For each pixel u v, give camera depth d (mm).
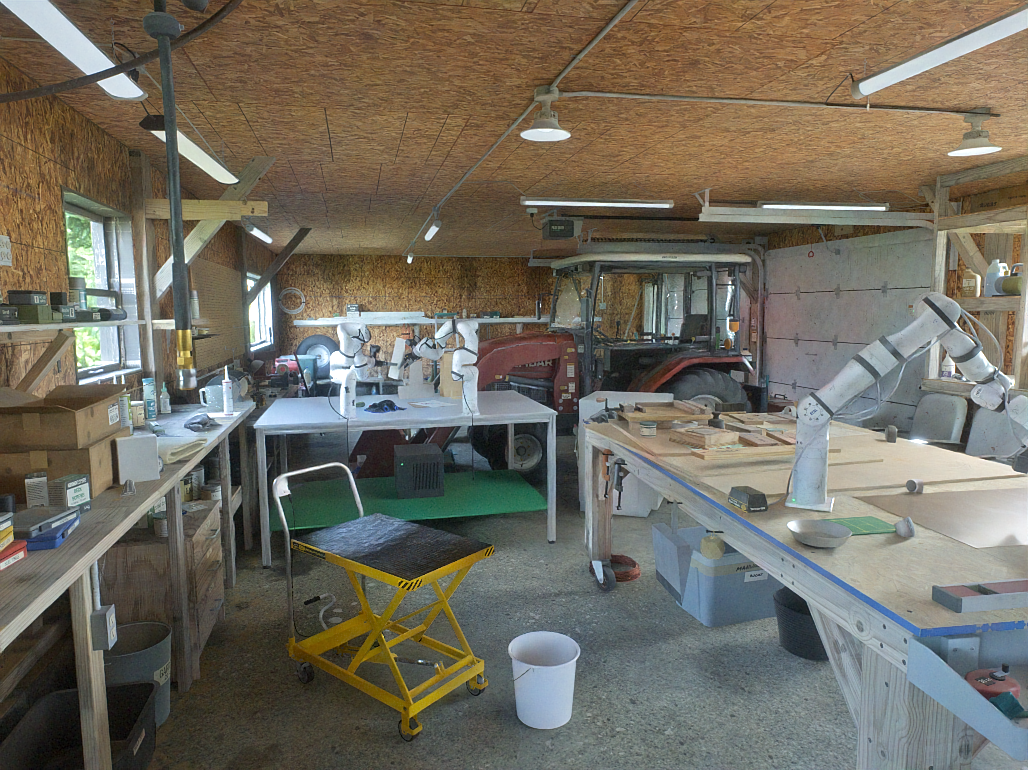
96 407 2328
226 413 3952
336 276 11671
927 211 6460
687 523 4886
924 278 6458
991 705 1112
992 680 1236
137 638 2676
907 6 2227
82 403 2516
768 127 3704
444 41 2486
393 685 2803
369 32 2400
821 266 7876
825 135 3889
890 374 6909
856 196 6037
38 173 2873
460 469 6311
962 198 6085
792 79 2929
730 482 2280
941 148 4233
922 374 6517
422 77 2867
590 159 4459
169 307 4826
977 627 1275
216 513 3275
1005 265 5184
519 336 6254
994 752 2350
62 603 2905
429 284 12037
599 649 3085
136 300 4088
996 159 4564
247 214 4258
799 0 2177
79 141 3318
